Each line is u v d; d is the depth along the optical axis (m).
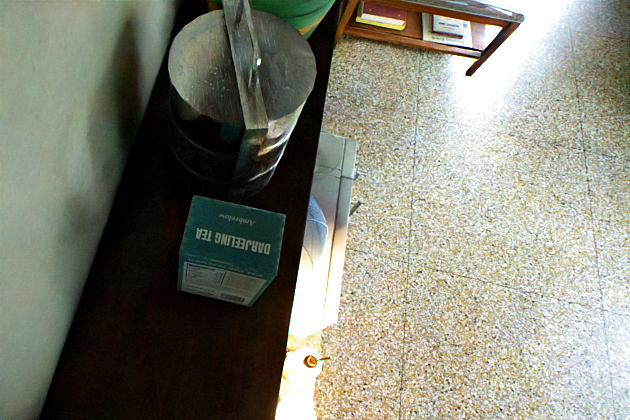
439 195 2.306
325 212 1.019
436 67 2.636
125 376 0.439
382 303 2.083
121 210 0.509
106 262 0.484
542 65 2.651
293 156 0.539
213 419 0.425
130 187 0.520
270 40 0.388
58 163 0.319
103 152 0.424
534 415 1.901
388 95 2.553
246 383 0.437
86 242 0.441
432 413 1.900
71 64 0.299
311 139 0.548
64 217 0.359
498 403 1.919
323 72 0.589
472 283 2.125
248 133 0.349
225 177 0.442
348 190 1.044
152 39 0.509
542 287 2.121
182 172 0.479
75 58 0.303
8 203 0.258
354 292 2.102
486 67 2.641
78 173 0.367
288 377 1.110
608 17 2.808
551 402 1.922
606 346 2.017
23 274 0.305
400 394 1.929
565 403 1.921
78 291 0.456
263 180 0.476
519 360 1.989
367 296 2.095
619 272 2.154
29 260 0.309
